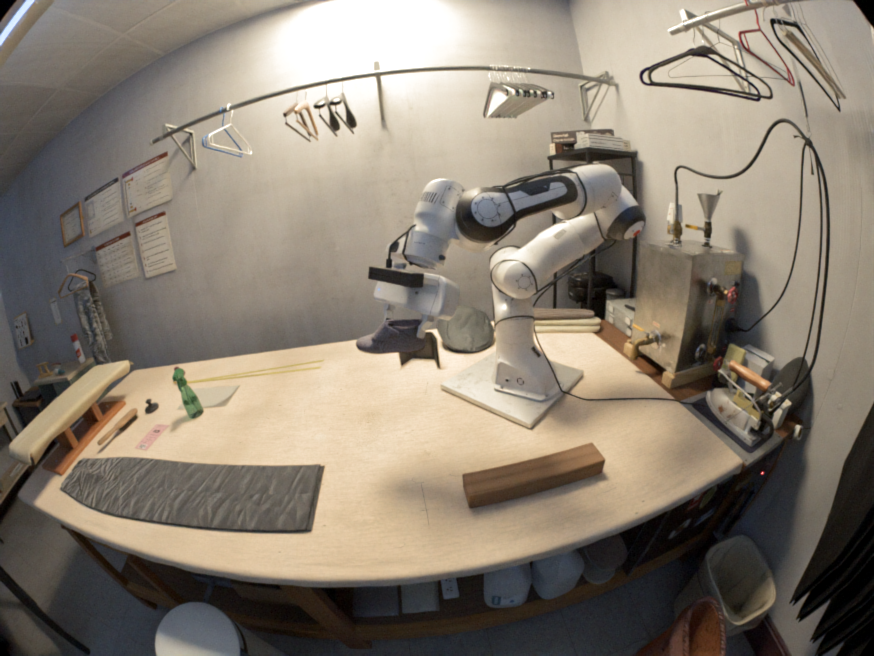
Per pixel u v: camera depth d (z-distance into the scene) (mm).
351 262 1676
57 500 452
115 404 994
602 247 1721
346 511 609
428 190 624
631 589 936
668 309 854
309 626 783
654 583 920
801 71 253
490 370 1062
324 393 1060
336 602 889
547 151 1553
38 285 1313
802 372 532
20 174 883
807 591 141
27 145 700
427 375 1114
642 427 725
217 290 1630
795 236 533
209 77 1159
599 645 747
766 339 716
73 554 829
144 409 997
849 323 365
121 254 1431
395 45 1261
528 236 1724
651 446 657
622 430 732
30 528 751
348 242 1636
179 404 1032
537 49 1315
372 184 1540
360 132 1431
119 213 1334
